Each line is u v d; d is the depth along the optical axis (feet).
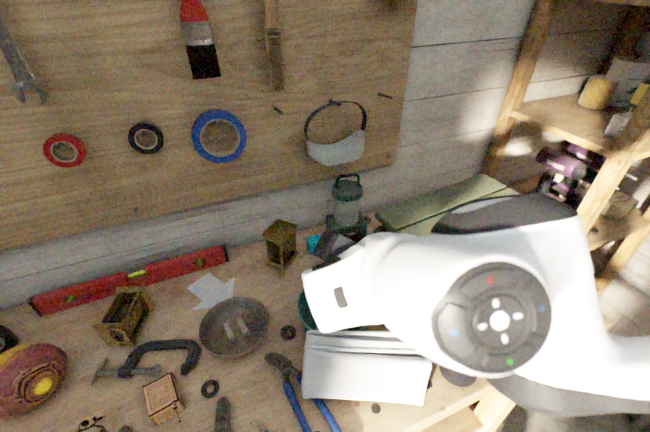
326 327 1.071
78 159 2.074
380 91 2.833
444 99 3.248
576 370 0.797
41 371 1.992
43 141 2.080
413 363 1.988
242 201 2.997
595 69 3.875
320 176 3.094
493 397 3.663
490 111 3.591
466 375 2.087
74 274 2.752
